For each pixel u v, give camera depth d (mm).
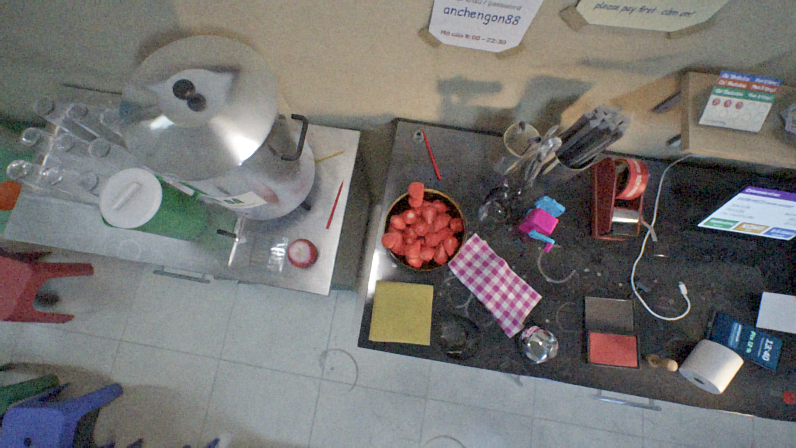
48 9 643
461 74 625
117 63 792
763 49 466
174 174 491
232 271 844
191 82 476
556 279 737
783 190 636
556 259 745
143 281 1634
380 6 505
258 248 854
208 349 1569
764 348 696
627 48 503
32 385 1449
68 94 946
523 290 730
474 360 705
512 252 749
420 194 606
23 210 879
